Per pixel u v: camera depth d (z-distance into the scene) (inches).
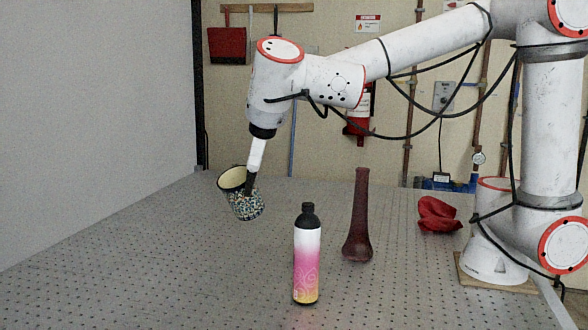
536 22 27.48
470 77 91.49
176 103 64.60
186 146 68.71
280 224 50.18
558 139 29.07
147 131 57.88
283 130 106.97
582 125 87.40
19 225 39.40
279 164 109.46
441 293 36.05
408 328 31.25
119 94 51.58
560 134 28.95
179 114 65.73
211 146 114.10
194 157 71.69
